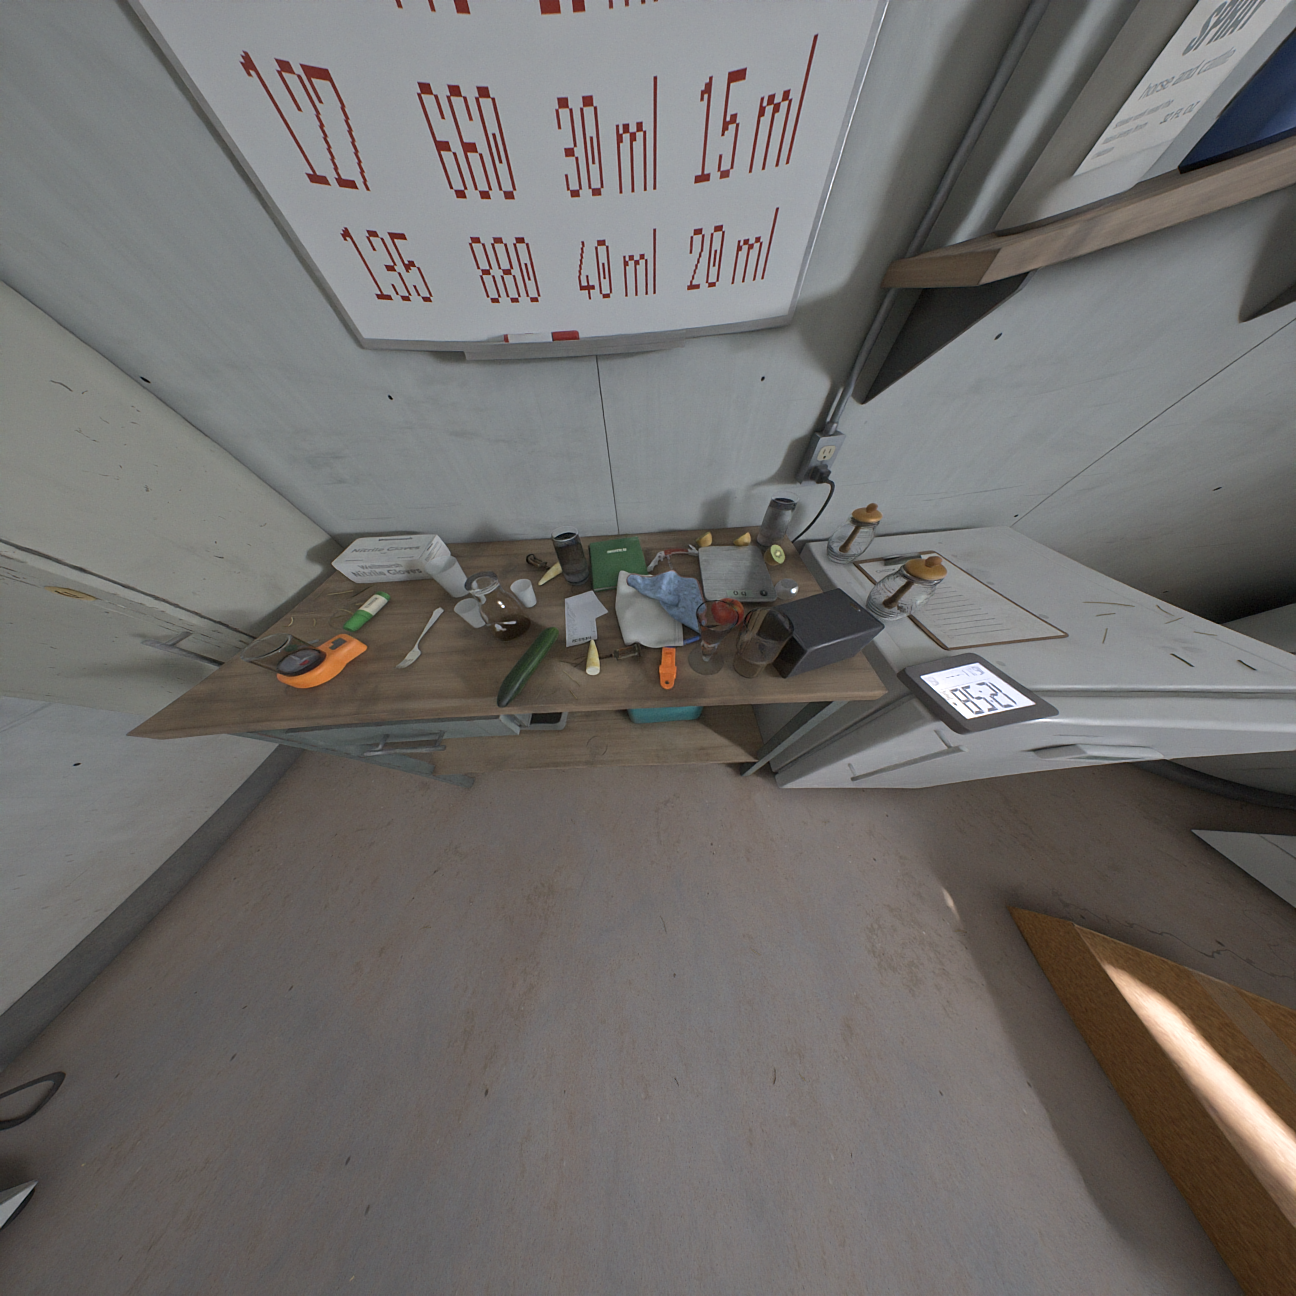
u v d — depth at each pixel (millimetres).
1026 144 465
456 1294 729
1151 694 557
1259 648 589
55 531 545
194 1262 791
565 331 513
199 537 654
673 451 696
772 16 386
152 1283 791
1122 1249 753
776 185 444
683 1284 714
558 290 497
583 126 414
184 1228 811
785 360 581
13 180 499
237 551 696
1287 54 404
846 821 1118
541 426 651
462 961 952
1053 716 523
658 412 635
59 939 998
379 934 1007
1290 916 1022
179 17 405
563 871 1061
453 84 403
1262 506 926
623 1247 731
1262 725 517
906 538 852
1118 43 382
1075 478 812
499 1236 747
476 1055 857
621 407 626
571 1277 723
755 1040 841
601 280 490
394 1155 804
